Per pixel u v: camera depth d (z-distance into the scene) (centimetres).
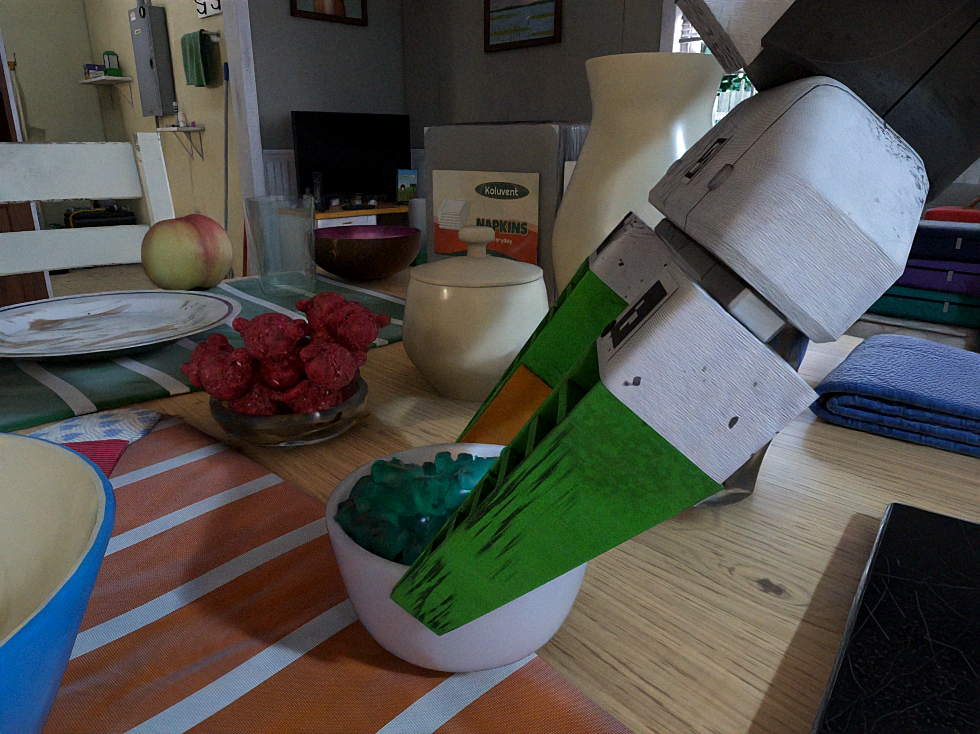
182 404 40.3
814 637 21.4
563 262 48.8
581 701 18.5
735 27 15.1
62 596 12.3
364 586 18.0
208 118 423.1
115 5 492.7
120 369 45.9
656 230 22.9
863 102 13.3
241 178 360.5
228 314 53.2
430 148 67.3
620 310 22.6
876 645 19.4
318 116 346.5
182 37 401.0
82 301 58.2
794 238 11.3
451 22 364.5
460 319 37.8
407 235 73.8
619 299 22.5
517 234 62.3
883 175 12.2
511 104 346.6
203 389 42.8
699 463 11.8
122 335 51.8
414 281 39.7
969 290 144.8
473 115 367.3
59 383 43.1
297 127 340.0
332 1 359.8
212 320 51.8
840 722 16.8
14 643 11.1
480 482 15.7
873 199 11.7
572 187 48.5
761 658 20.5
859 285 11.4
